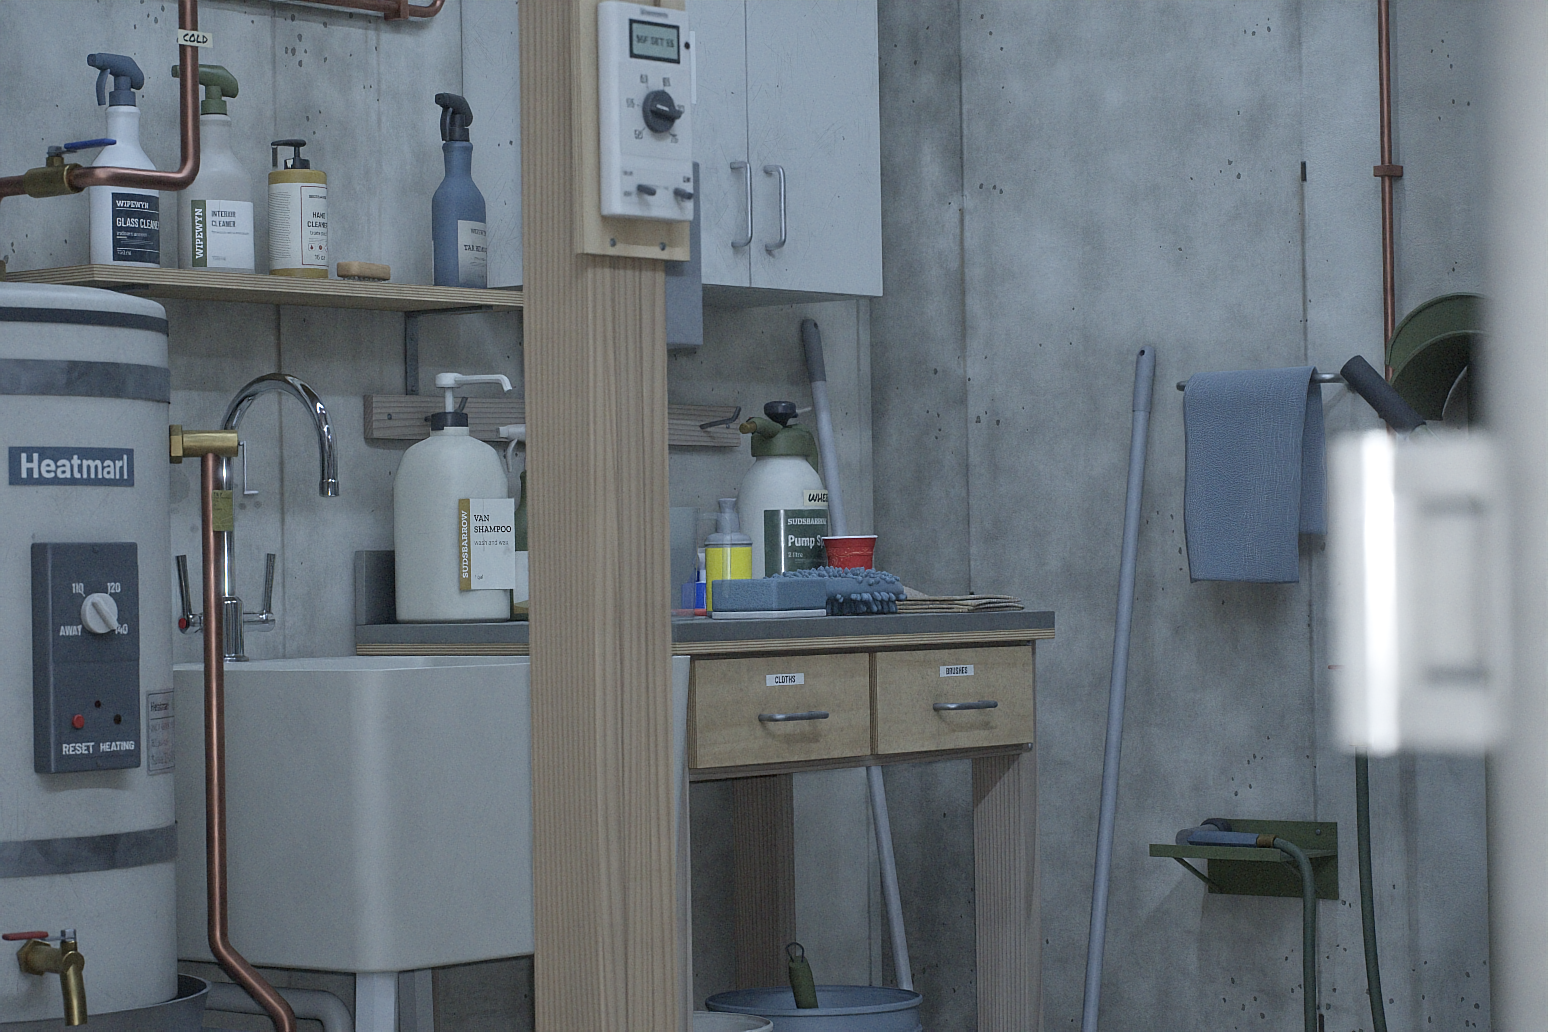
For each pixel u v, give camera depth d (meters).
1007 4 5.790
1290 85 5.465
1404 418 4.284
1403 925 5.346
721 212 5.288
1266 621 5.491
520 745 4.396
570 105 3.572
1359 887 5.391
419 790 4.273
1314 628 5.439
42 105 4.716
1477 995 5.270
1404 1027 5.345
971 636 5.179
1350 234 5.400
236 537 4.943
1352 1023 5.399
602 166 3.545
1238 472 5.420
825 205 5.464
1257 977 5.502
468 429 5.077
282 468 5.007
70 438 3.992
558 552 3.583
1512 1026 0.919
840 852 5.877
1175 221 5.592
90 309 4.017
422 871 4.281
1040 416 5.750
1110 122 5.667
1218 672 5.544
